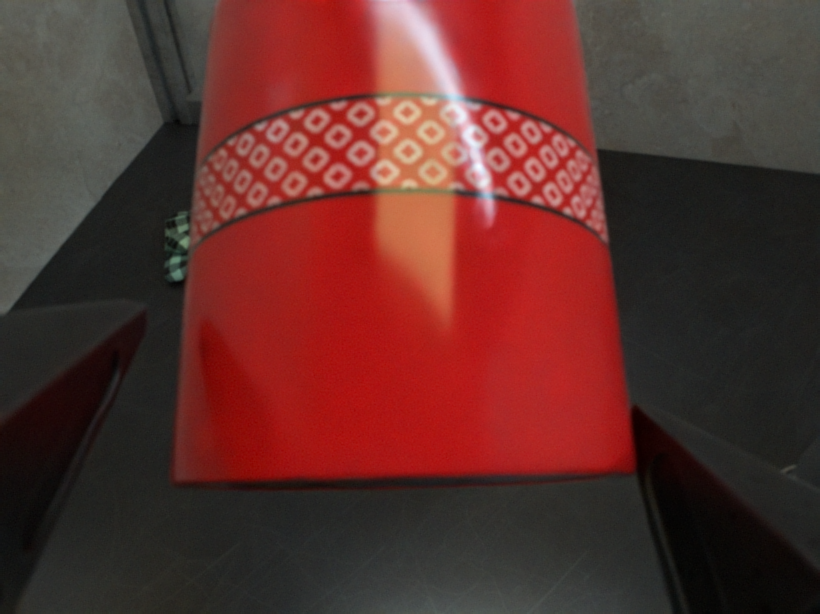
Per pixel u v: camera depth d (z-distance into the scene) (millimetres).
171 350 550
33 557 70
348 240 84
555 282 89
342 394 78
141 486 463
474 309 82
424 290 82
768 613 72
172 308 584
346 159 88
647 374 530
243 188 94
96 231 659
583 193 101
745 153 726
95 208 685
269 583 415
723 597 79
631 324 568
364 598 409
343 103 91
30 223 596
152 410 508
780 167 731
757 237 649
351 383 78
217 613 402
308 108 92
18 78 554
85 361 75
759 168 732
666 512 96
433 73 92
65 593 410
